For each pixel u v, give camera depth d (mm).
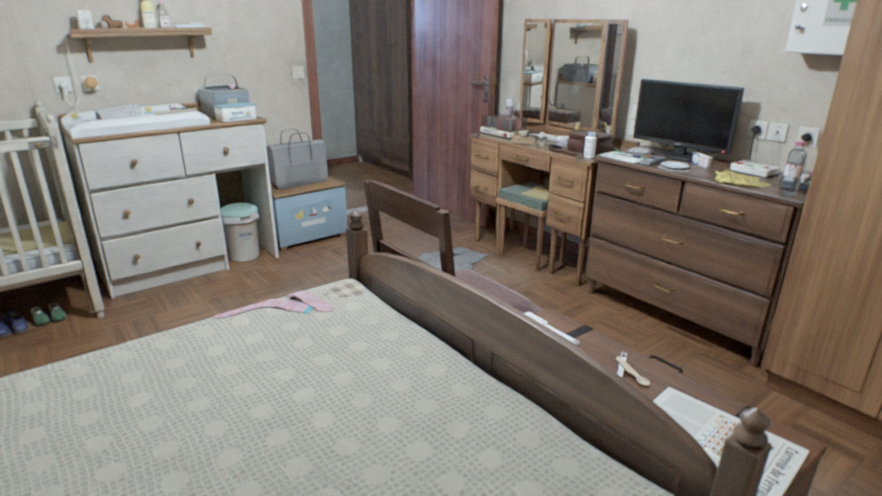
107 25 3076
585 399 1258
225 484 1114
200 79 3455
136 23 3080
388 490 1103
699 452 1060
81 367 1473
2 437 1231
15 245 2751
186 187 3118
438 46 4083
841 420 2146
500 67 3853
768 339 2251
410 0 4722
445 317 1632
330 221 3868
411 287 1744
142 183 2990
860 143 1845
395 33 4938
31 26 2876
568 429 1269
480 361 1545
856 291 1956
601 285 3260
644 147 3044
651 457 1139
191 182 3126
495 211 4247
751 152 2678
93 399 1359
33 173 3081
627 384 1172
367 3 5171
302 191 3659
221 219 3314
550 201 3203
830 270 2007
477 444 1224
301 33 3745
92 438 1232
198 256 3281
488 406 1343
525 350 1383
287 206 3638
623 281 2909
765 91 2564
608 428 1217
